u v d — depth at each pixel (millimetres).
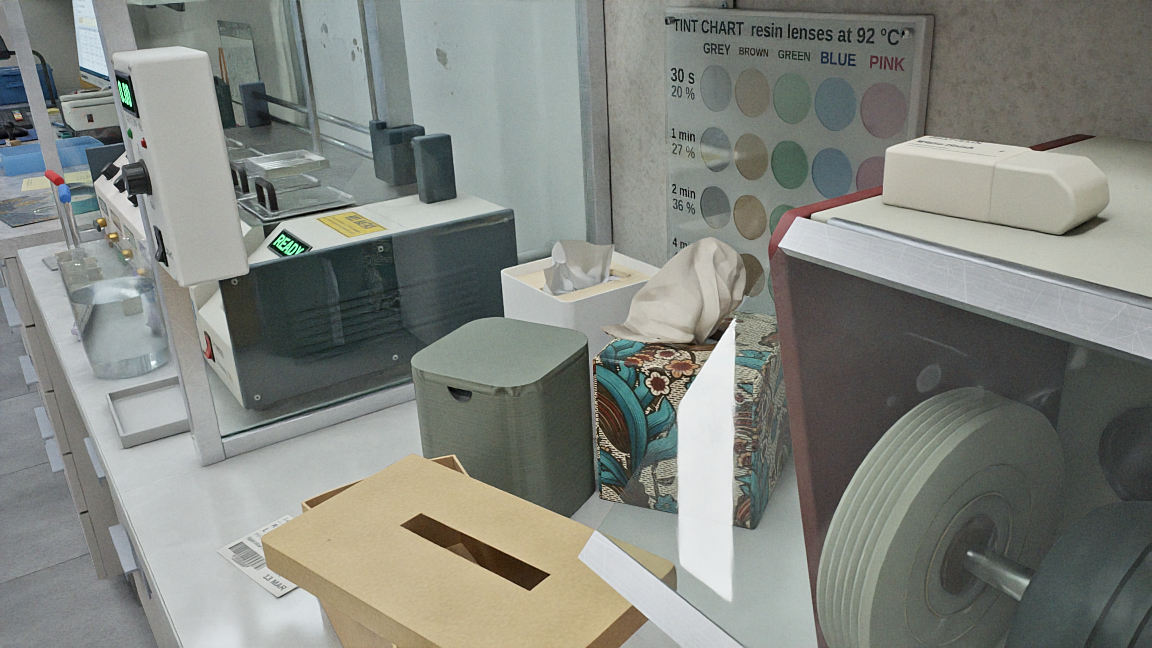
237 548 811
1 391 3340
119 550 1782
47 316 1387
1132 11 600
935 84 732
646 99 1037
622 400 805
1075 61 638
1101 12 616
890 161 425
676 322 792
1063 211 374
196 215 784
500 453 763
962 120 720
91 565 2335
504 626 537
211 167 780
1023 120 679
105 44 794
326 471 926
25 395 3298
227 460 957
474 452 777
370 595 569
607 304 915
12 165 2367
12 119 3183
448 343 824
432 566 593
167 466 952
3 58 3408
